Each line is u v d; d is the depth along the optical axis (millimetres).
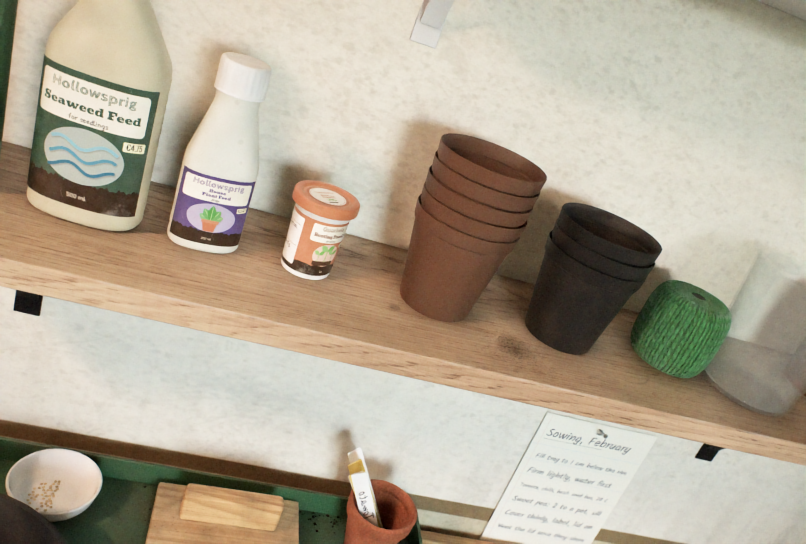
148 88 499
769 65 662
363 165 665
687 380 662
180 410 770
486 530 900
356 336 533
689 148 692
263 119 635
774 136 696
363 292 598
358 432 810
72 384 741
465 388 558
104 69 486
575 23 626
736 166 707
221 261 563
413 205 689
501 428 830
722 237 743
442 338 575
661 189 709
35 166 521
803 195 730
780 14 641
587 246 577
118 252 523
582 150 681
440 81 636
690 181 709
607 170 694
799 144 703
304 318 530
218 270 549
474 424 823
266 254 598
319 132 646
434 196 558
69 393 745
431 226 562
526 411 823
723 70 660
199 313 503
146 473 758
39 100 505
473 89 643
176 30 593
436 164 560
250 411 781
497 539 910
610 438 852
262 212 669
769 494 931
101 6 475
